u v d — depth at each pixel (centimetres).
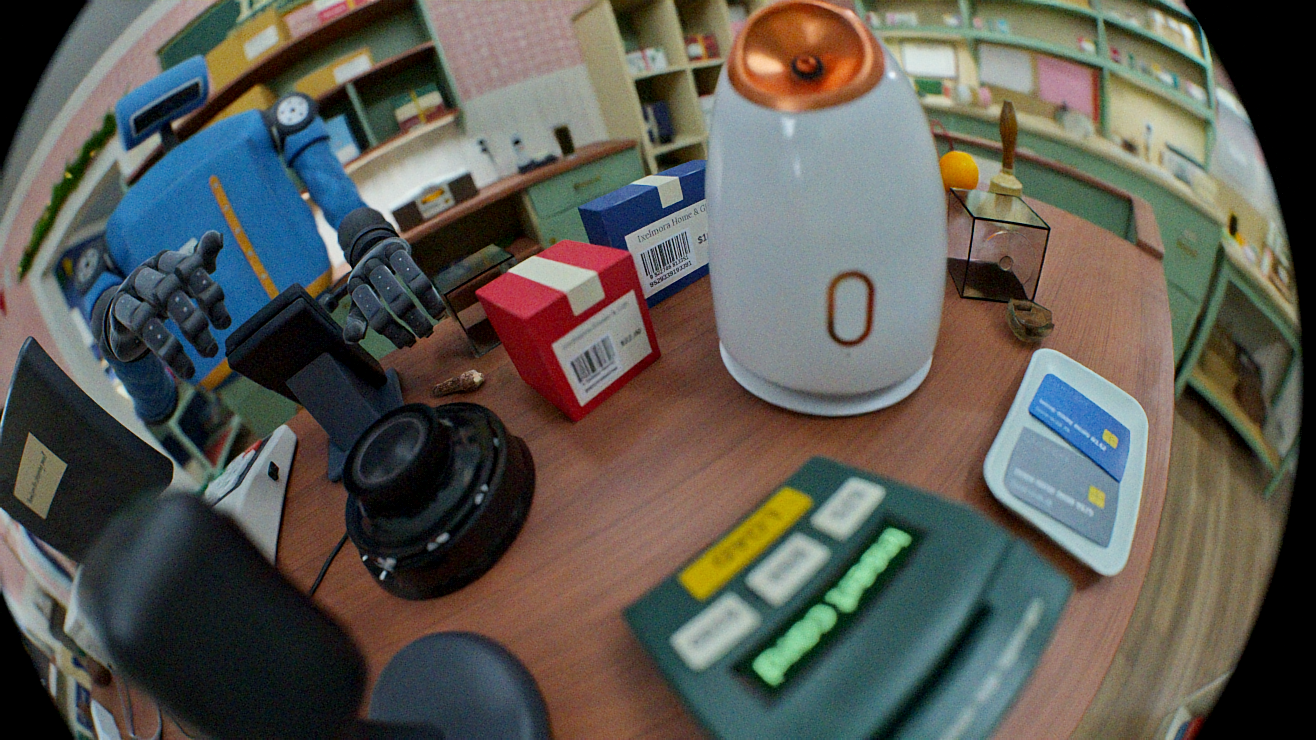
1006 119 26.8
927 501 12.0
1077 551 10.0
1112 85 55.4
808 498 15.2
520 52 135.4
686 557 18.9
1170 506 46.0
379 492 18.8
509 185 133.9
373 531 20.2
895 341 18.5
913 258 15.9
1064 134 79.0
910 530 11.3
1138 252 22.9
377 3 81.9
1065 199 48.0
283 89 91.8
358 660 7.6
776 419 23.9
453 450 23.3
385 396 36.3
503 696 13.6
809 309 18.6
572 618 17.7
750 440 23.3
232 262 44.2
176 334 38.6
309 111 48.7
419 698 13.3
